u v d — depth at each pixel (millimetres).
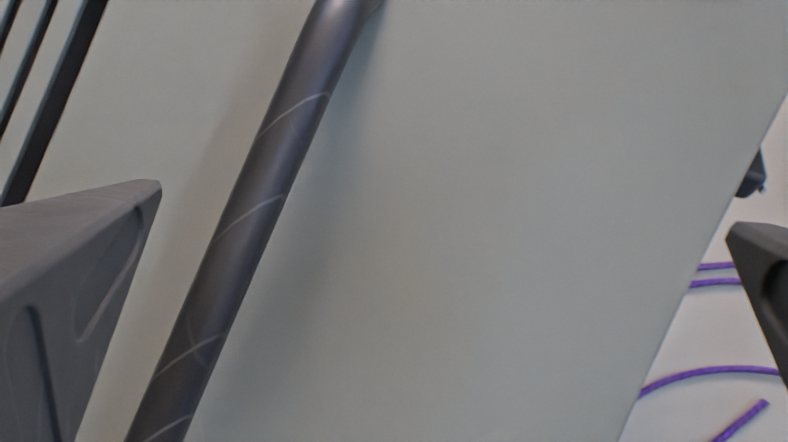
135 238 100
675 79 151
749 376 305
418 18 160
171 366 133
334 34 132
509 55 157
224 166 166
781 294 83
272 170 132
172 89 169
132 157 170
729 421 305
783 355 81
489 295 154
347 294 159
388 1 162
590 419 149
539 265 153
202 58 169
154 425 133
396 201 158
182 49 170
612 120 152
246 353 162
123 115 171
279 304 162
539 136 154
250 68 166
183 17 170
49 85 176
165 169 168
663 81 151
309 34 134
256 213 132
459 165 157
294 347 160
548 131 154
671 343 310
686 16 151
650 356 148
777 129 309
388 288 158
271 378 161
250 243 133
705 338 308
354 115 161
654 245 149
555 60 155
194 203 167
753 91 149
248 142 165
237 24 168
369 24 162
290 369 160
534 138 154
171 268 167
